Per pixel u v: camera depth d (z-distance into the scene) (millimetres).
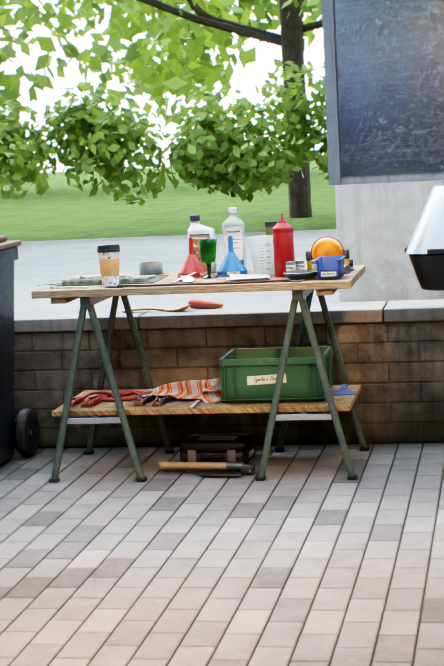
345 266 5777
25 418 6291
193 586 4407
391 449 6150
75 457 6309
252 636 3944
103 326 6402
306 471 5826
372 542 4780
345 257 5690
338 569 4505
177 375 6394
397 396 6242
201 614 4148
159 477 5851
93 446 6367
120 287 5692
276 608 4166
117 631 4040
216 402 5865
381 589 4288
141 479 5790
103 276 5744
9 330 6209
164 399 5896
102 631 4045
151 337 6392
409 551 4658
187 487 5664
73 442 6514
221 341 6341
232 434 6171
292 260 5780
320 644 3854
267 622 4072
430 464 5837
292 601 4221
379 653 3768
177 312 6432
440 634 3884
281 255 5765
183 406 5814
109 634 4026
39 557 4805
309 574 4471
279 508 5272
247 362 5780
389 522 5011
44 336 6474
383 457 6005
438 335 6179
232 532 4989
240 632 3979
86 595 4374
